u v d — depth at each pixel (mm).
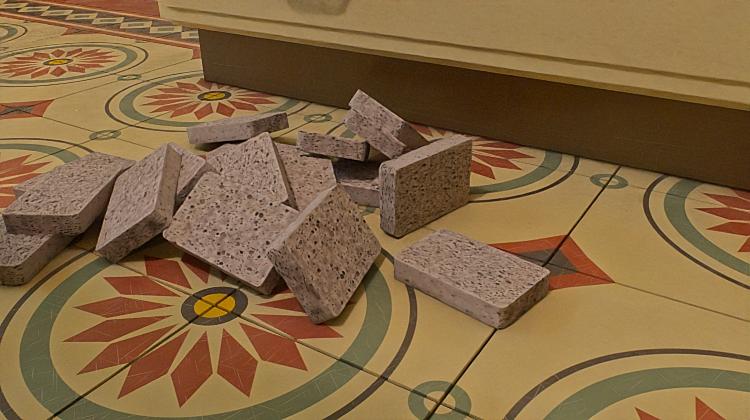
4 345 474
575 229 621
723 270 555
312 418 408
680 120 699
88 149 814
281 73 982
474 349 466
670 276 547
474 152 794
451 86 834
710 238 603
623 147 744
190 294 532
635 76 638
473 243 560
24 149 816
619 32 626
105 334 485
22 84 1074
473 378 439
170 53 1252
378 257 579
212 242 540
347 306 513
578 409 413
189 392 430
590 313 502
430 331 484
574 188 701
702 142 696
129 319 501
